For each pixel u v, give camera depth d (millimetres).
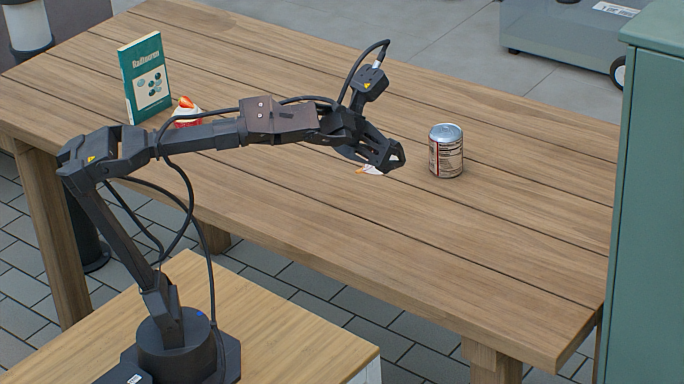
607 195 2050
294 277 3137
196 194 2149
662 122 1450
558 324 1759
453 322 1809
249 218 2068
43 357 1855
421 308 1844
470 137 2257
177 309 1717
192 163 2246
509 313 1790
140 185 2221
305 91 2470
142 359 1744
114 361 1835
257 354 1826
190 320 1784
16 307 3108
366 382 1832
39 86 2583
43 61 2694
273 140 1588
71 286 2799
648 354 1661
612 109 3801
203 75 2570
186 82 2547
